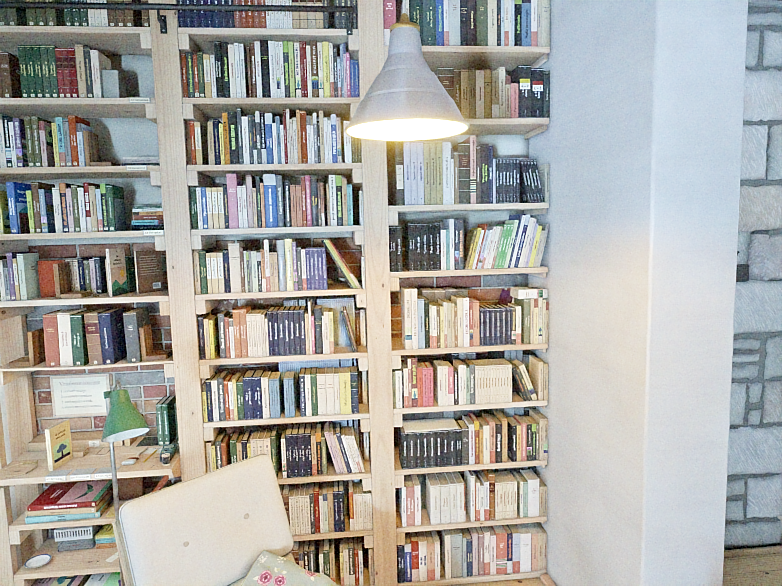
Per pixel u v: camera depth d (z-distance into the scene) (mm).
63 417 2871
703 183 1910
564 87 2481
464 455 2772
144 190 2785
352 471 2731
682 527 2044
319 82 2515
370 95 1100
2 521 2570
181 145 2471
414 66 1098
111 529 2858
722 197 1922
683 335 1963
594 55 2221
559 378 2652
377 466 2722
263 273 2583
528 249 2697
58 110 2531
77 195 2469
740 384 2968
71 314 2553
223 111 2638
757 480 3037
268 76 2496
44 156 2437
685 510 2038
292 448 2686
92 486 2790
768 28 2783
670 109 1870
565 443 2618
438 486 2777
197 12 2433
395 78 1080
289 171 2625
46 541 2888
